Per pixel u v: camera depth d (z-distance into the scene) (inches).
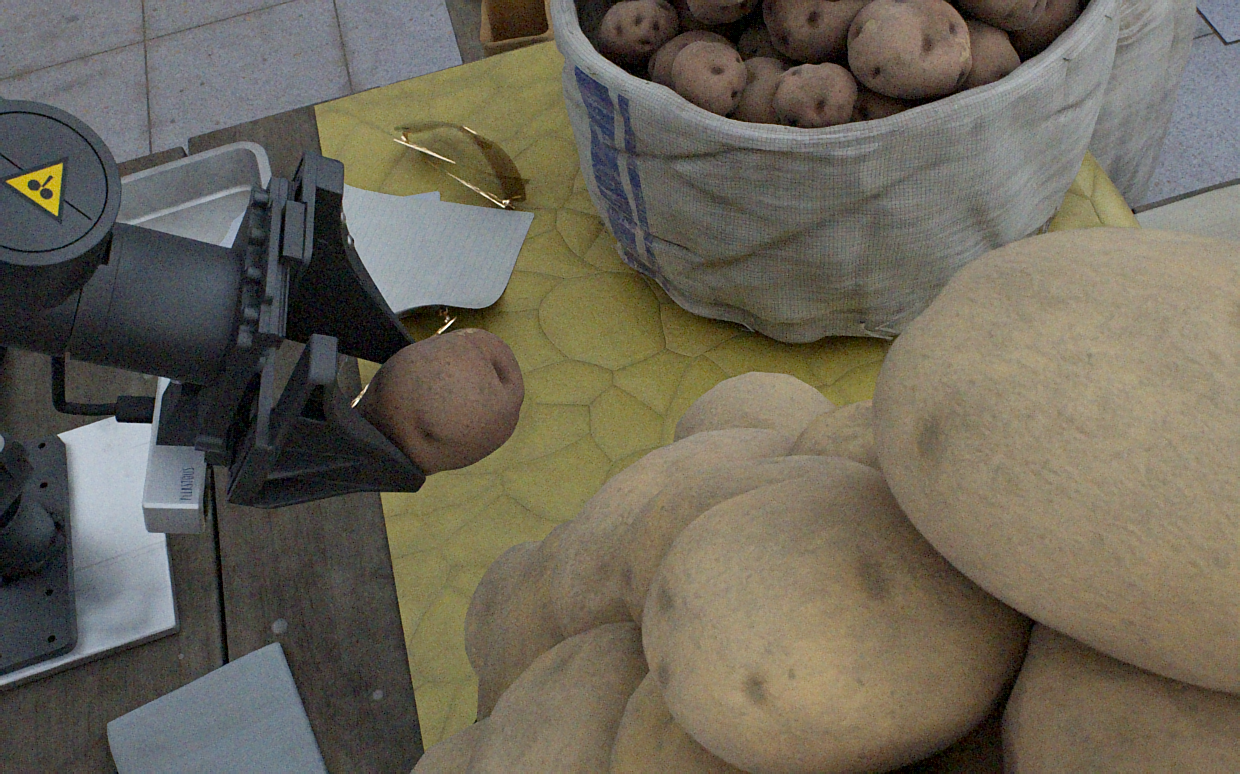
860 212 34.70
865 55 32.72
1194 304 9.36
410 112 49.31
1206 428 8.83
